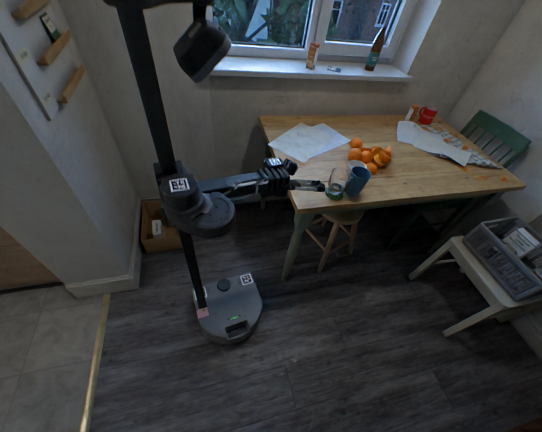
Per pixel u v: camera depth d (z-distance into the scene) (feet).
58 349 4.088
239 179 2.350
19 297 4.528
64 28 3.266
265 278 5.360
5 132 2.360
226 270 5.371
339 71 4.708
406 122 5.214
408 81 5.090
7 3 2.202
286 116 5.013
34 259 3.919
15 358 3.943
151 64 1.490
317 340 4.665
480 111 5.252
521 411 4.311
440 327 5.118
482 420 4.157
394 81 5.018
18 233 3.273
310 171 3.941
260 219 6.419
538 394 4.519
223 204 2.137
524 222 4.411
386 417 4.025
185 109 4.576
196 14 1.696
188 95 4.408
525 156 4.834
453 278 5.949
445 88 5.585
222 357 4.297
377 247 6.284
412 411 4.121
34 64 2.481
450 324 5.187
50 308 4.472
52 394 3.717
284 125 4.772
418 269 5.525
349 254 6.028
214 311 4.258
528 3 4.537
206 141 5.158
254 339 4.545
